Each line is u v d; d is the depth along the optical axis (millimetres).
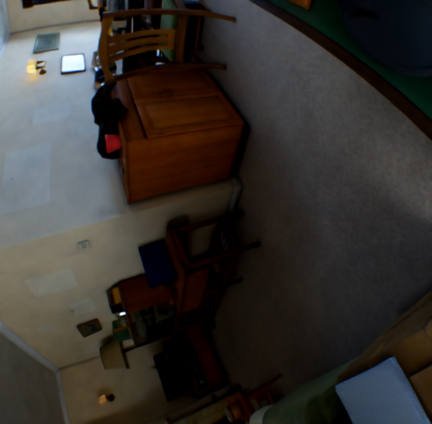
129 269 2383
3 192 1752
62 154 2102
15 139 2102
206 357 3623
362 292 1280
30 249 1640
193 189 2142
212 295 2999
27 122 2264
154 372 3721
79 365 3515
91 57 3233
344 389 789
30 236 1605
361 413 718
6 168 1891
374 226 1162
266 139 1842
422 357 546
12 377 1985
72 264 1963
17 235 1584
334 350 1532
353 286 1335
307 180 1548
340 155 1285
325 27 478
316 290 1627
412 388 574
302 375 1894
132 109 1789
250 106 1936
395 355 629
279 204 1846
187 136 1755
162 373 3386
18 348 2337
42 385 2673
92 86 2797
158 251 2159
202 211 2280
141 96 1869
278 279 2013
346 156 1250
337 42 463
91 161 2116
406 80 356
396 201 1031
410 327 649
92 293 2380
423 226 923
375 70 405
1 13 3102
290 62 1465
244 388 3069
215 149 1958
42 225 1676
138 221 1989
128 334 2976
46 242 1675
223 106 1988
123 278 2442
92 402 3252
